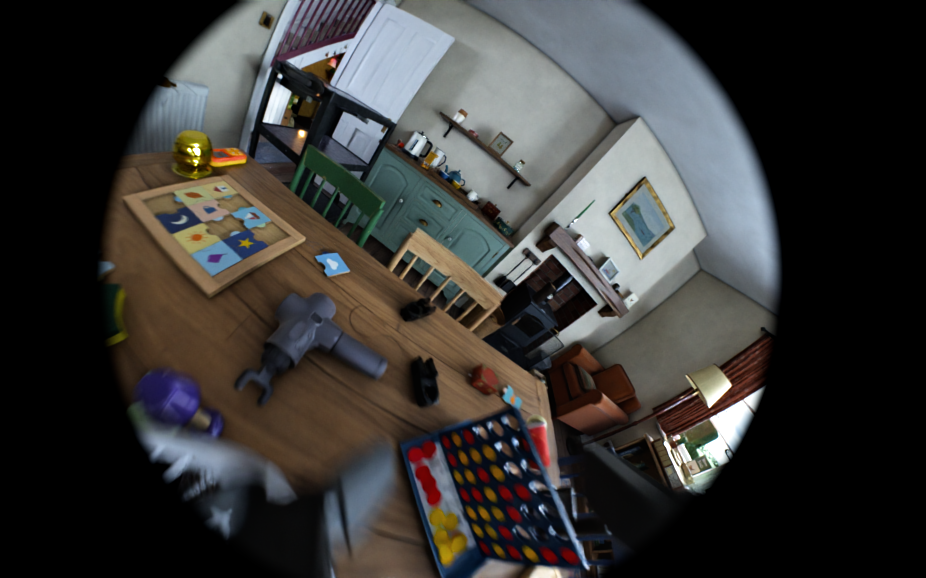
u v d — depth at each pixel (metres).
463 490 0.260
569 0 0.588
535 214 1.832
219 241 0.294
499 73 1.355
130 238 0.169
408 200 1.647
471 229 1.653
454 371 0.490
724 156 0.600
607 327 2.262
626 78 0.820
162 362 0.145
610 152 1.199
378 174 1.595
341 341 0.316
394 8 1.068
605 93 1.096
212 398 0.170
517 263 1.810
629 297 1.588
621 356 2.054
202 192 0.314
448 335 0.573
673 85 0.588
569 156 1.561
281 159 1.899
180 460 0.053
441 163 1.785
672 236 1.312
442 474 0.281
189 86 0.511
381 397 0.335
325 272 0.440
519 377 0.638
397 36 1.217
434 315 0.597
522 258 1.778
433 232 1.737
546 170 1.675
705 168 0.792
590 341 2.416
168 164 0.281
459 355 0.542
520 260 1.791
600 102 1.233
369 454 0.061
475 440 0.272
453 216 1.635
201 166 0.326
